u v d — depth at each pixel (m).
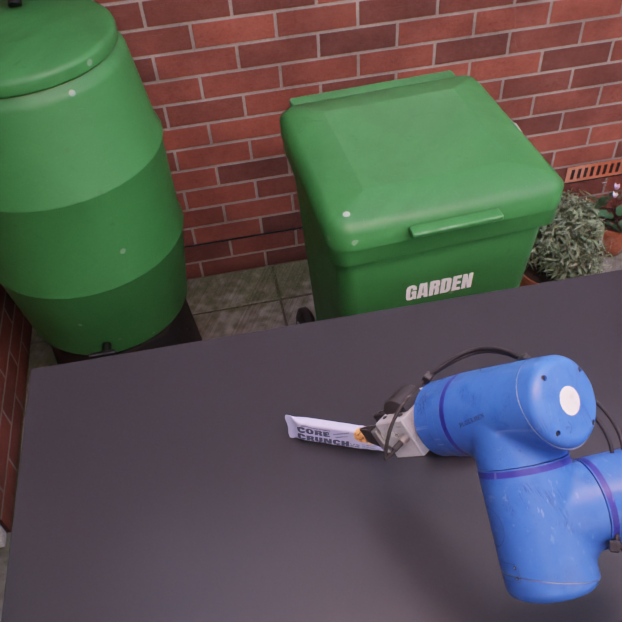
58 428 1.160
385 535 1.003
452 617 0.921
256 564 0.984
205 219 2.347
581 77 2.242
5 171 1.432
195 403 1.181
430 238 1.383
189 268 2.483
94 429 1.155
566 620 0.911
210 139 2.141
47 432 1.156
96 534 1.028
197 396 1.191
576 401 0.735
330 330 1.278
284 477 1.076
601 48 2.182
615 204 2.480
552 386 0.721
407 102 1.576
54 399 1.202
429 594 0.943
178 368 1.235
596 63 2.216
